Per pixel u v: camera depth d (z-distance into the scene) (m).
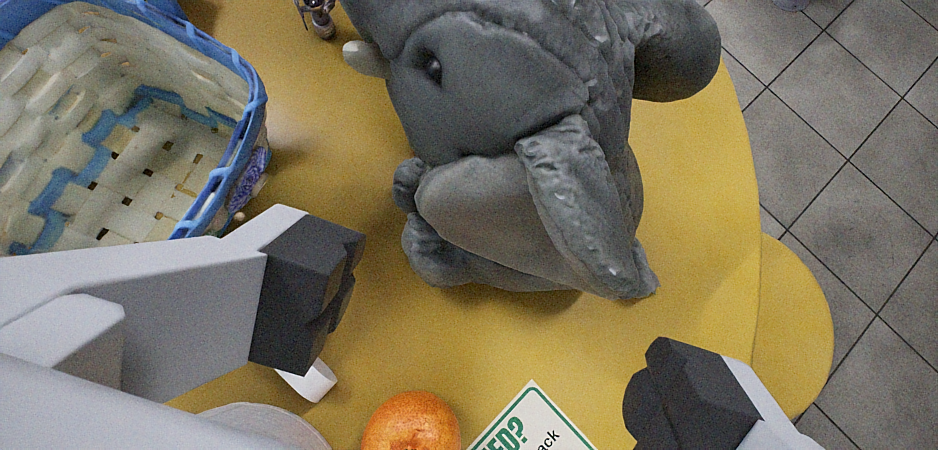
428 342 0.330
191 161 0.348
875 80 1.344
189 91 0.323
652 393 0.075
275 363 0.064
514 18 0.151
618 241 0.164
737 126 0.398
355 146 0.363
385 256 0.343
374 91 0.377
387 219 0.350
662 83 0.222
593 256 0.159
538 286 0.289
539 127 0.165
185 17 0.263
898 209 1.240
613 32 0.170
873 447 1.072
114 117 0.324
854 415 1.087
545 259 0.221
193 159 0.348
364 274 0.338
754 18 1.365
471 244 0.230
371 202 0.353
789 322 0.670
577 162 0.157
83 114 0.304
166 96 0.336
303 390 0.287
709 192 0.379
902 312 1.165
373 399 0.317
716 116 0.399
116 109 0.323
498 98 0.160
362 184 0.356
